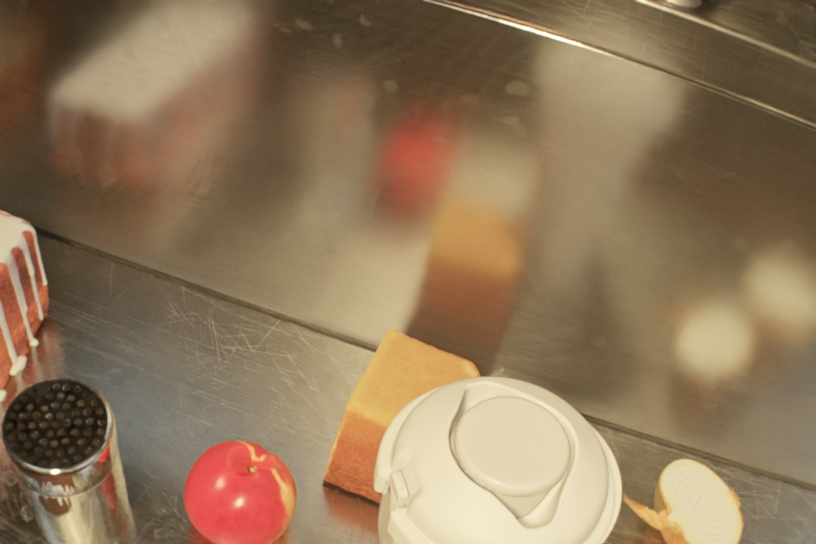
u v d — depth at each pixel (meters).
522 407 0.391
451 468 0.365
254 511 0.490
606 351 0.604
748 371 0.575
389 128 0.538
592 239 0.546
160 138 0.599
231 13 0.514
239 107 0.561
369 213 0.587
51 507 0.463
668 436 0.641
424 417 0.390
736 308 0.544
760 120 0.454
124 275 0.685
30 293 0.600
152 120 0.590
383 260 0.611
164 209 0.644
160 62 0.554
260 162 0.586
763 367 0.568
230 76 0.546
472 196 0.553
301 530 0.547
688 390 0.604
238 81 0.547
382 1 0.481
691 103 0.463
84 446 0.452
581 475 0.373
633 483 0.612
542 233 0.555
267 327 0.669
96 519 0.484
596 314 0.585
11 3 0.555
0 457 0.543
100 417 0.468
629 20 0.442
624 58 0.459
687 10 0.431
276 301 0.672
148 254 0.683
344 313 0.658
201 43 0.535
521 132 0.511
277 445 0.593
